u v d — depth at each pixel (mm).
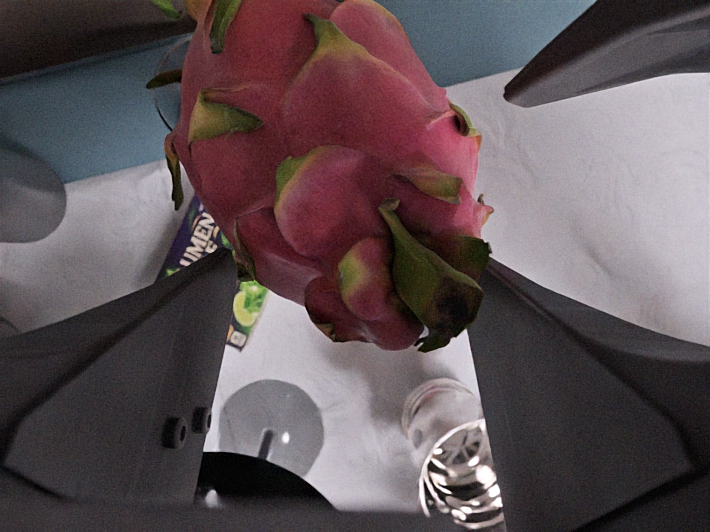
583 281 401
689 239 402
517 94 110
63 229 389
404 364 399
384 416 399
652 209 401
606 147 399
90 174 389
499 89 395
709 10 67
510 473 111
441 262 100
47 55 445
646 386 63
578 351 78
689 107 400
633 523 67
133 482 86
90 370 71
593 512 76
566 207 399
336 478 400
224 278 135
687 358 60
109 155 389
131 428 84
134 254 391
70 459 67
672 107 399
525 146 397
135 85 388
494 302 117
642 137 399
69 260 390
